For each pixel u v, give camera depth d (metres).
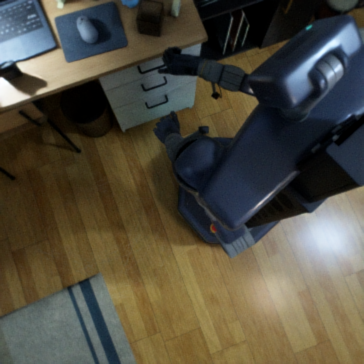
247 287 1.843
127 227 1.890
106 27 1.270
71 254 1.865
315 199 0.828
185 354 1.787
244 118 1.996
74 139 1.969
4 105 1.222
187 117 1.995
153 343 1.794
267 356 1.788
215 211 0.731
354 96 0.764
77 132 1.976
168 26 1.276
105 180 1.932
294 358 1.787
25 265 1.854
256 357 1.787
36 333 1.794
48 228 1.887
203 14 1.541
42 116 1.522
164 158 1.955
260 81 0.611
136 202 1.913
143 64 1.333
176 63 1.115
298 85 0.583
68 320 1.805
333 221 1.903
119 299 1.829
